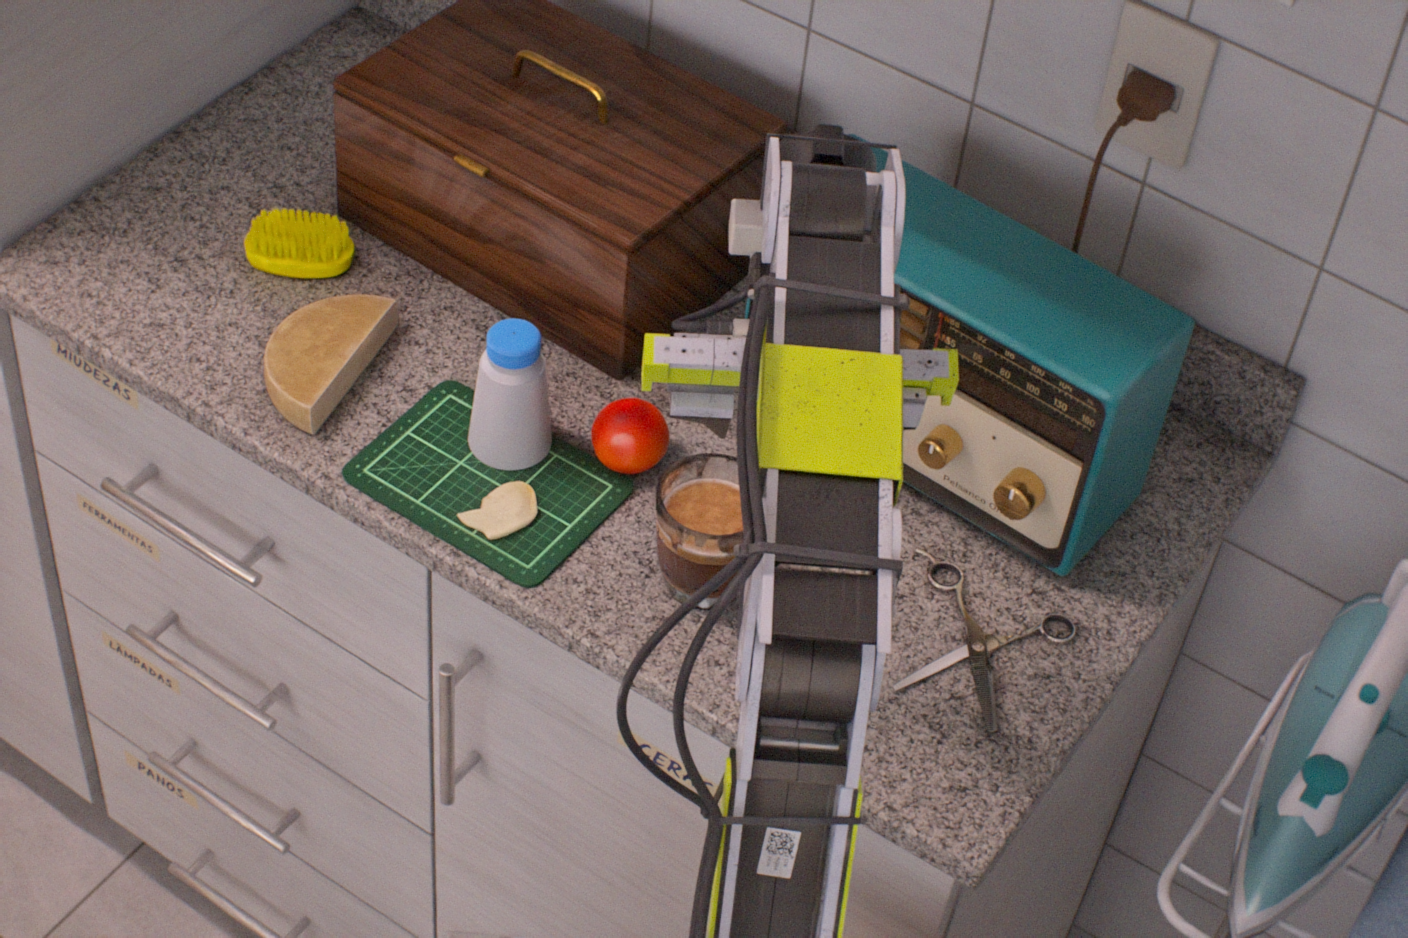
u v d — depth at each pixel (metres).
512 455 1.614
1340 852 1.433
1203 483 1.674
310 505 1.673
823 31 1.748
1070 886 2.067
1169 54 1.559
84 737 2.238
